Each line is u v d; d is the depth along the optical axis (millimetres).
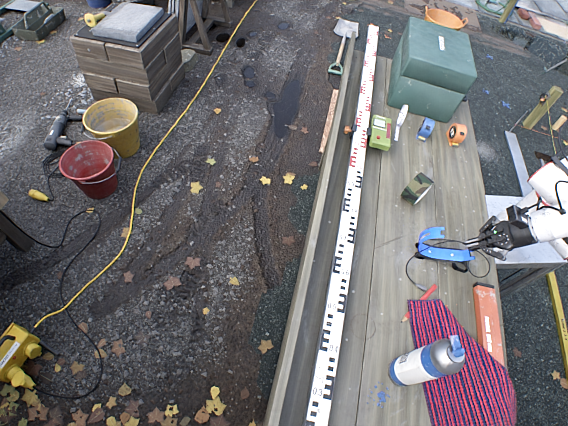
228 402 1380
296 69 2807
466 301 899
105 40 1902
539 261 1176
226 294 1648
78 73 2477
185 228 1830
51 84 2375
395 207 1057
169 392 1373
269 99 2536
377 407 725
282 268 1764
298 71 2793
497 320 849
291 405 710
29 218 1744
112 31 1886
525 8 4482
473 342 811
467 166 1209
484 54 3459
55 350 1393
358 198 1004
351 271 913
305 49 3010
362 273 913
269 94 2570
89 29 1956
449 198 1107
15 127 2099
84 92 2358
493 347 805
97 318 1505
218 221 1880
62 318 1482
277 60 2844
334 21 3394
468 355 797
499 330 833
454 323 841
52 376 1340
